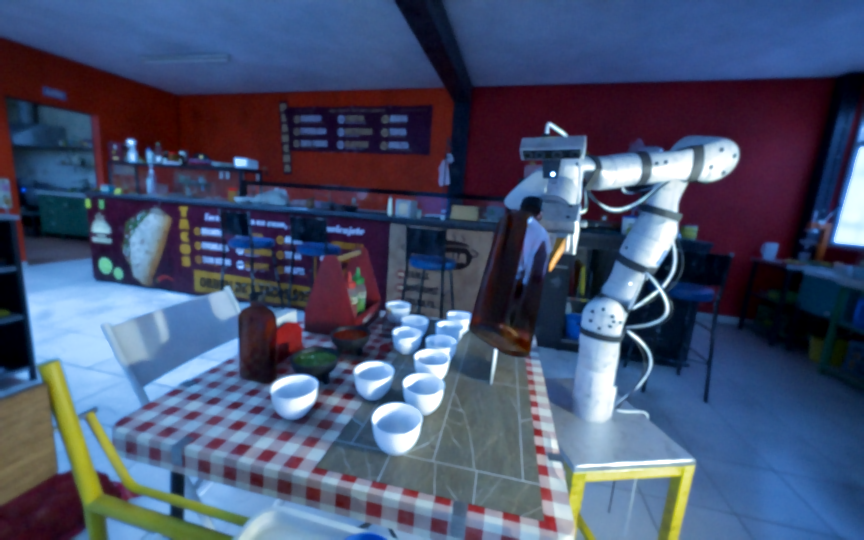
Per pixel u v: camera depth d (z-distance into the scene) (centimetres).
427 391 75.4
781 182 360.2
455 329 109.5
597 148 406.2
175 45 372.3
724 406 216.3
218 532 43.2
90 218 374.9
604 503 138.1
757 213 370.0
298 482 53.6
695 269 208.6
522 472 57.3
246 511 124.1
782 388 245.4
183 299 346.0
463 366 92.9
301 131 519.3
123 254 371.3
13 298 187.7
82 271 422.3
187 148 590.4
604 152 404.6
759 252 374.3
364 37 322.7
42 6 305.8
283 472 54.2
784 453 175.7
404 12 232.0
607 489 145.2
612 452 77.4
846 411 220.4
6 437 39.1
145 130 536.7
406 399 69.5
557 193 56.6
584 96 402.5
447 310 284.9
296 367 75.8
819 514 139.9
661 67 343.2
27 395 40.5
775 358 299.3
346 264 313.1
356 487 52.2
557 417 89.0
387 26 298.9
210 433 61.4
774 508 141.3
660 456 77.2
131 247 367.6
